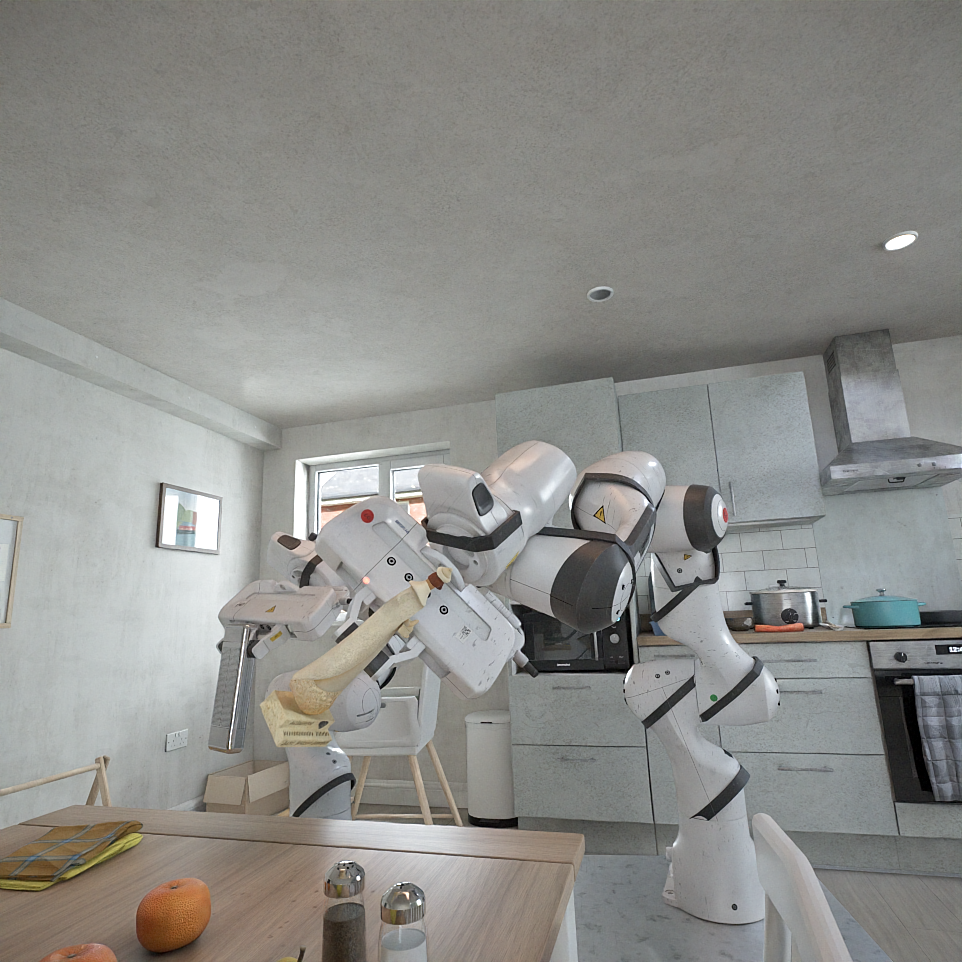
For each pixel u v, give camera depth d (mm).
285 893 651
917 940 1873
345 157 1747
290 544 903
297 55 1427
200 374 3214
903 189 1982
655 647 2675
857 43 1454
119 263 2210
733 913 941
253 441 3954
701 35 1418
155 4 1297
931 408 3083
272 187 1856
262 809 3285
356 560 524
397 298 2530
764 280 2506
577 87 1545
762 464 2956
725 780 993
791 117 1669
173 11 1313
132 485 3094
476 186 1887
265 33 1370
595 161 1803
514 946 529
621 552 640
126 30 1351
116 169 1758
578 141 1723
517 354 3125
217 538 3626
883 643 2419
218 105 1555
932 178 1935
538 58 1460
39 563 2590
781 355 3274
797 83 1560
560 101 1585
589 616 616
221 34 1369
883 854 2359
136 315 2582
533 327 2837
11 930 594
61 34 1354
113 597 2923
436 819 3170
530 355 3144
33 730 2498
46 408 2688
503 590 676
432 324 2768
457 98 1563
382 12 1334
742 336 3022
